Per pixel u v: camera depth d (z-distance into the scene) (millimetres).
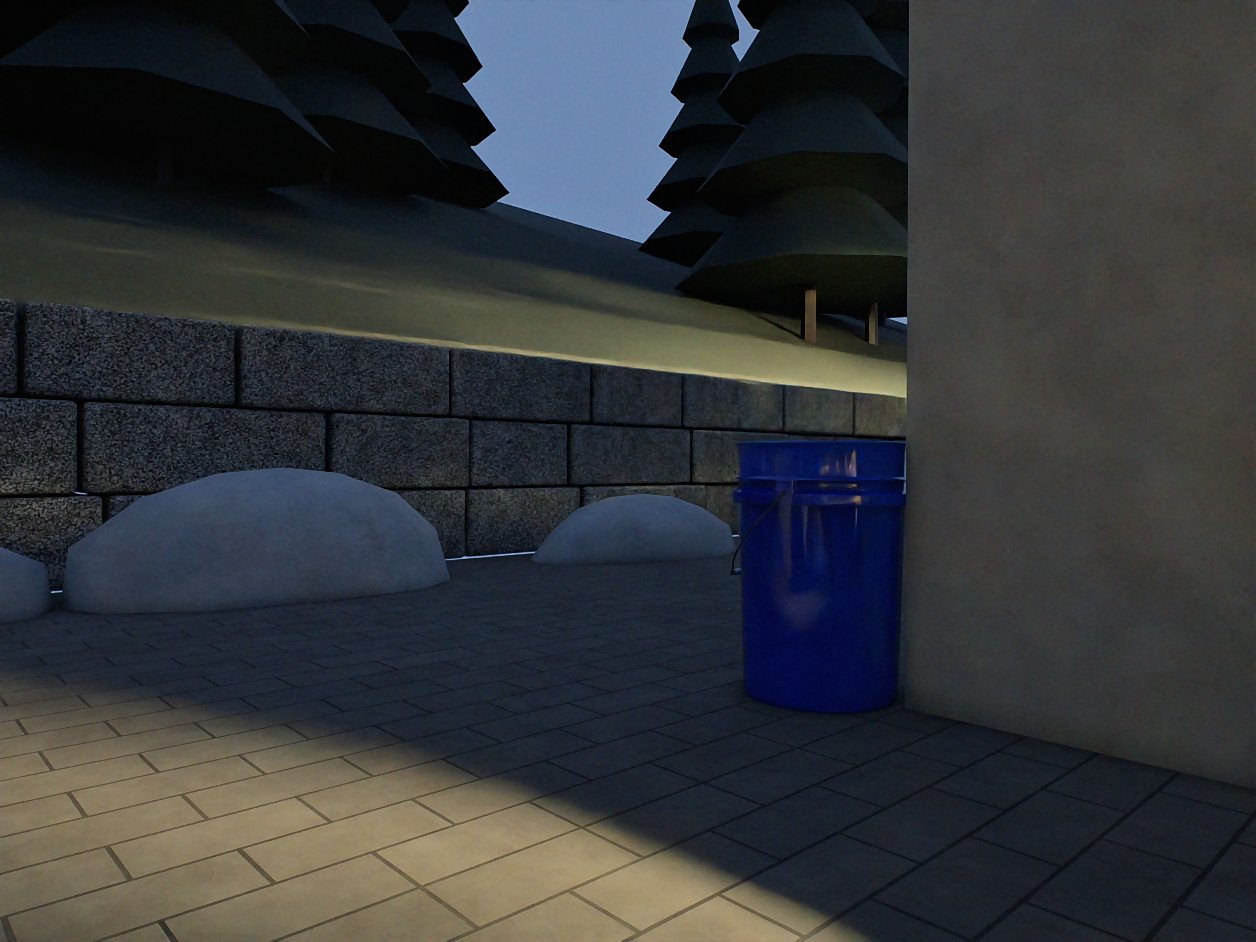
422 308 4932
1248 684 1085
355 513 2672
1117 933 745
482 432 3725
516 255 7953
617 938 733
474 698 1477
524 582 2918
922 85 1412
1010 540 1305
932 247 1399
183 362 2906
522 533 3866
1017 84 1299
